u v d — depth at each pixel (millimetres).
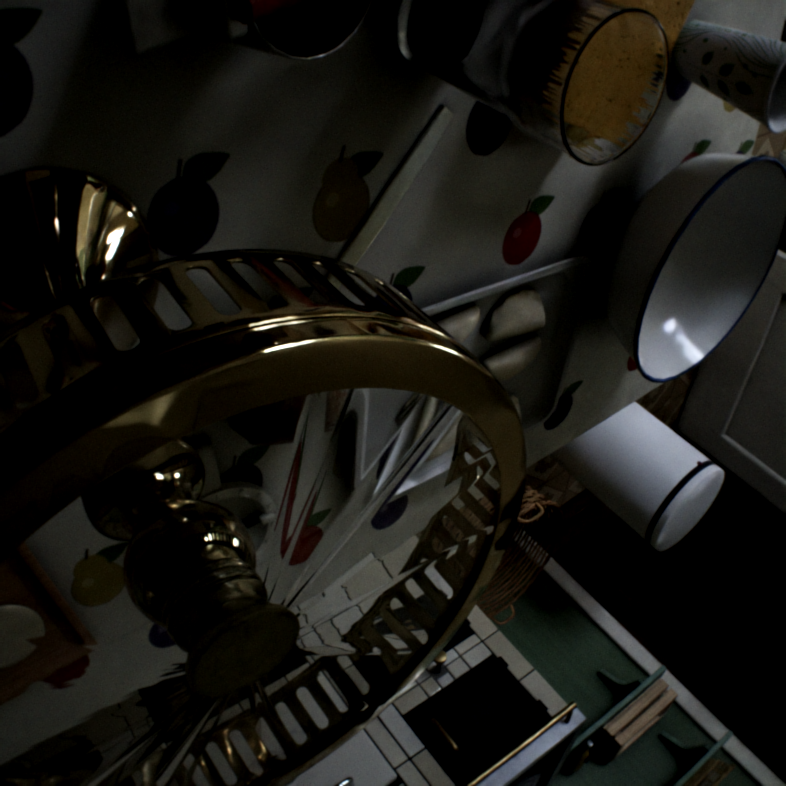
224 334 173
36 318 176
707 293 820
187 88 386
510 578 2547
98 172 382
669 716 2330
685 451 2077
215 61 387
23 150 350
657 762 2212
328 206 492
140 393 157
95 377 160
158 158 400
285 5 278
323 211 492
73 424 152
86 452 154
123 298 180
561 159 607
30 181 356
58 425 153
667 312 820
